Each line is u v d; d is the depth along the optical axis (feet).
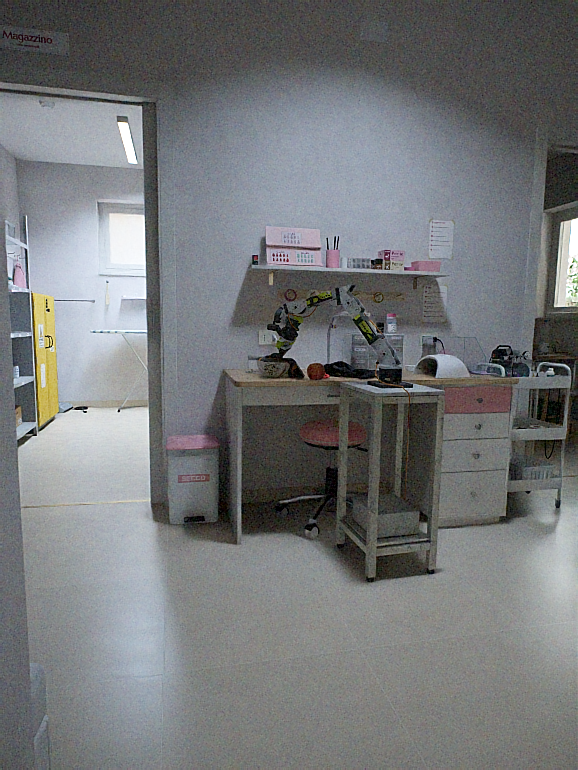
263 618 5.952
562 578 7.000
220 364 9.304
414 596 6.482
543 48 9.833
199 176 8.811
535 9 9.699
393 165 9.507
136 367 20.257
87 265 19.396
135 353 19.326
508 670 5.118
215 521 8.813
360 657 5.283
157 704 4.596
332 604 6.270
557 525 8.860
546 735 4.312
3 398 1.680
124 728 4.320
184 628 5.736
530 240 10.257
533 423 10.239
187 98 8.611
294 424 9.564
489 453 8.590
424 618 6.000
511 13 9.610
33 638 5.517
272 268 8.725
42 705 2.771
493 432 8.554
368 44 9.127
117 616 5.949
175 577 6.872
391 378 6.996
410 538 7.018
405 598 6.431
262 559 7.430
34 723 2.658
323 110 9.110
